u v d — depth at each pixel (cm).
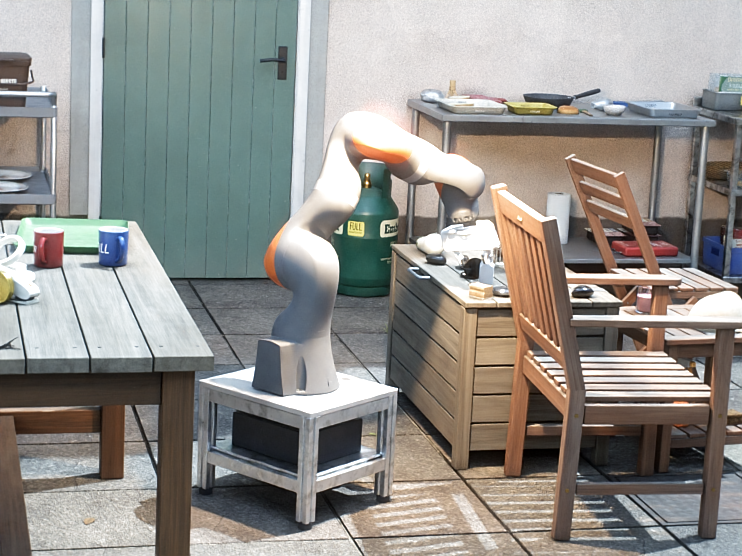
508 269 532.1
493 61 822.5
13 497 445.0
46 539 473.4
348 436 508.7
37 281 434.7
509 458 544.7
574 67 832.8
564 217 821.0
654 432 551.5
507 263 531.7
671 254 805.0
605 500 529.0
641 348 615.0
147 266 459.2
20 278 410.6
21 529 422.9
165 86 787.7
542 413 554.0
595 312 551.4
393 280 624.9
